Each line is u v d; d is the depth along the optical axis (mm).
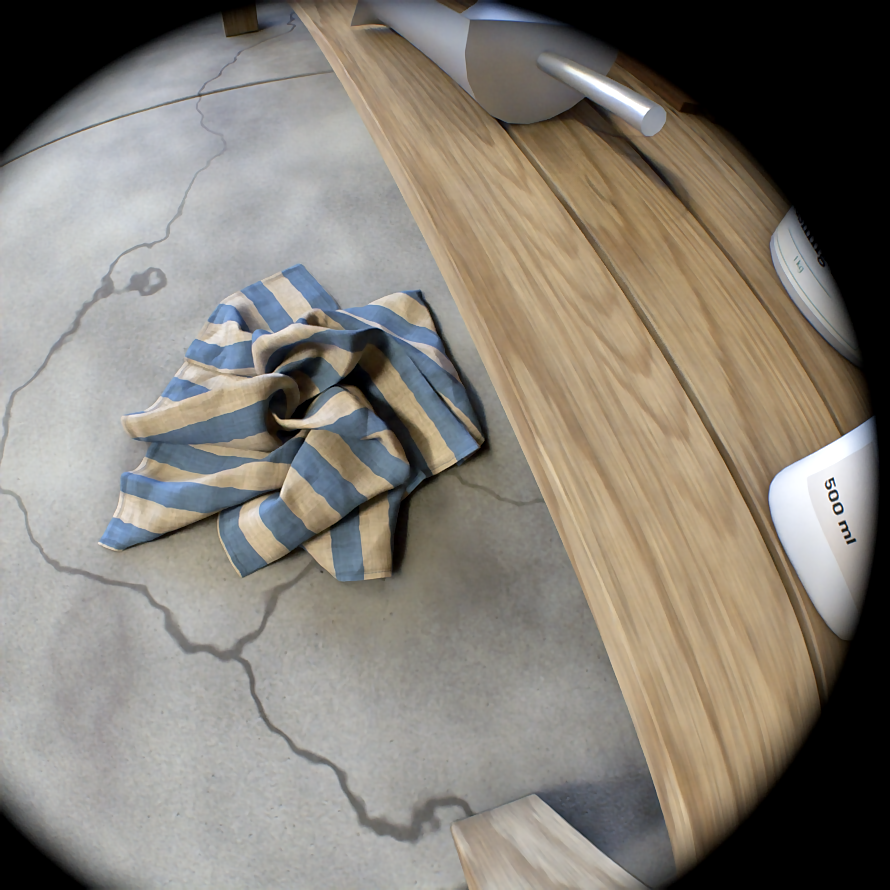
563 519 176
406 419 404
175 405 358
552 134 260
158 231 497
